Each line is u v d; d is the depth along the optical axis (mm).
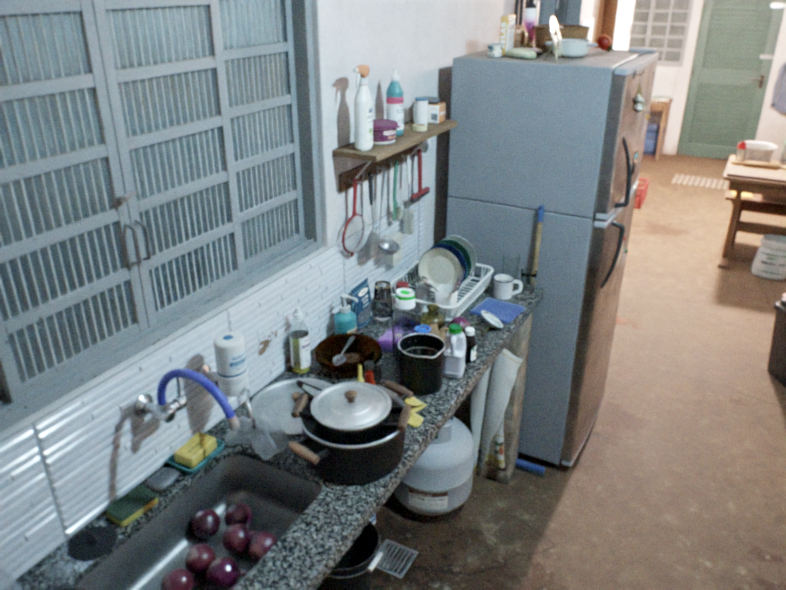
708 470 3170
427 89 2690
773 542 2763
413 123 2552
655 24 8389
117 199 1513
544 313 2865
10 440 1342
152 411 1607
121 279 1570
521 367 2838
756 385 3831
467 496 2871
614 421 3521
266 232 2084
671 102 8538
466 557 2695
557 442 3084
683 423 3505
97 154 1442
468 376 2152
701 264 5446
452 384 2110
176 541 1708
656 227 6249
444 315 2476
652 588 2556
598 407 3480
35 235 1361
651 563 2666
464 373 2169
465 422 3053
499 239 2836
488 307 2582
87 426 1507
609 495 3018
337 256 2323
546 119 2548
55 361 1465
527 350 2873
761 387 3812
